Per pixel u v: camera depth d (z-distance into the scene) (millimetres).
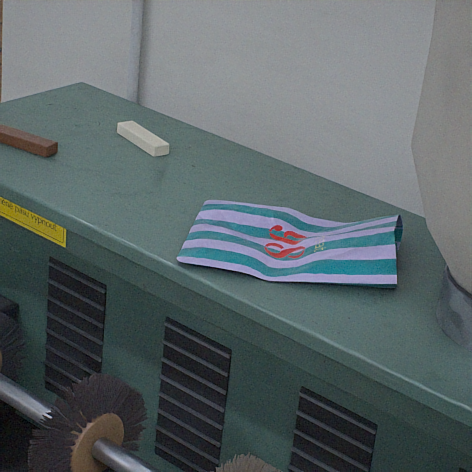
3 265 1634
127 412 1356
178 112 1632
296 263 1253
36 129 1524
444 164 1057
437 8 1074
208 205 1355
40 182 1384
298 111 1505
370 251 1240
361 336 1146
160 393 1501
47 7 1734
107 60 1689
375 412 1297
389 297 1221
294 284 1225
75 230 1316
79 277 1537
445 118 1048
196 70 1591
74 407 1297
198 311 1276
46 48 1760
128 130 1518
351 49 1429
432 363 1115
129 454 1305
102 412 1316
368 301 1209
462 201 1048
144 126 1570
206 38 1564
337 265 1228
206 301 1264
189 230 1312
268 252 1272
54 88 1774
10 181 1378
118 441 1355
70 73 1743
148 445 1550
